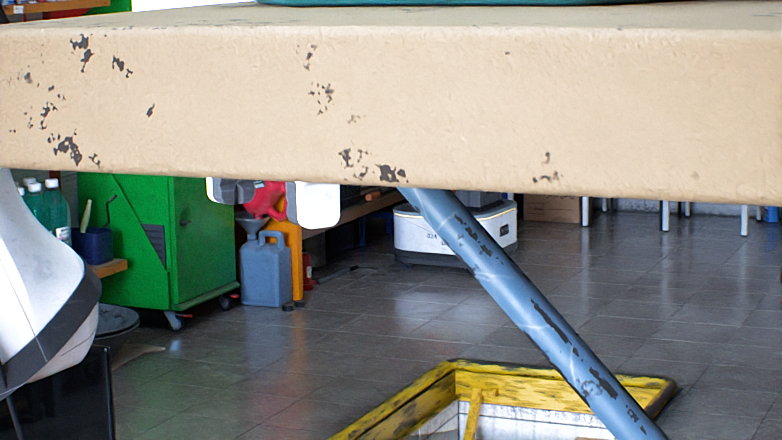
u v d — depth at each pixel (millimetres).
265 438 4539
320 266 7010
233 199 682
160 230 5734
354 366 5315
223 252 6071
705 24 186
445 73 190
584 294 6333
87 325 1163
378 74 194
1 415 3295
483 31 188
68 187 5818
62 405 3207
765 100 174
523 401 5121
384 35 193
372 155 196
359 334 5757
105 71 211
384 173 196
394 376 5182
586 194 186
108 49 211
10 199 1122
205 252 5940
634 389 4950
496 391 5133
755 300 6141
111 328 5532
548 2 246
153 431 4616
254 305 6255
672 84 179
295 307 6214
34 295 1127
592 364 281
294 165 201
